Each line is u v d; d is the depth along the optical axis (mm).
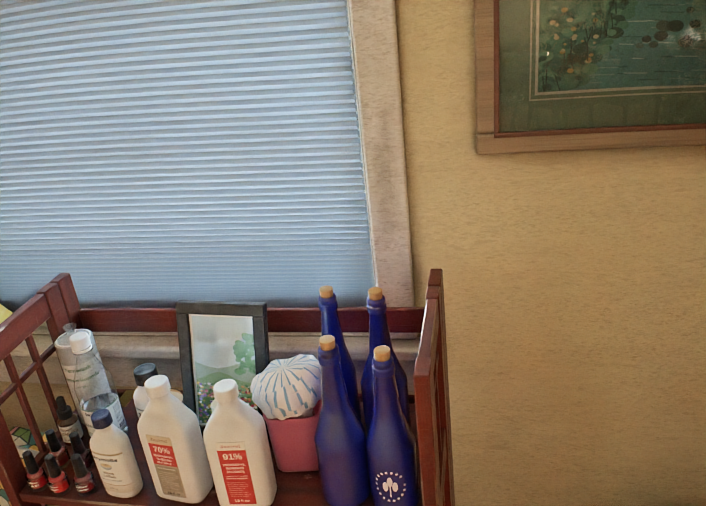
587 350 1135
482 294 1118
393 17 933
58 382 1326
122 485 939
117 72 1070
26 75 1090
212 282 1213
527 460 1255
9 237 1235
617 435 1201
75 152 1140
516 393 1194
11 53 1078
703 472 1209
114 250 1215
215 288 1217
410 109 1001
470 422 1237
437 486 843
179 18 1018
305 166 1090
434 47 958
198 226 1167
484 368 1181
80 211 1186
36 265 1256
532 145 973
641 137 946
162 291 1237
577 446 1224
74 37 1053
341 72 1012
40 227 1222
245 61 1031
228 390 845
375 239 1084
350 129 1055
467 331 1154
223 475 889
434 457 814
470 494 1312
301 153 1077
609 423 1192
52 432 1003
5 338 969
